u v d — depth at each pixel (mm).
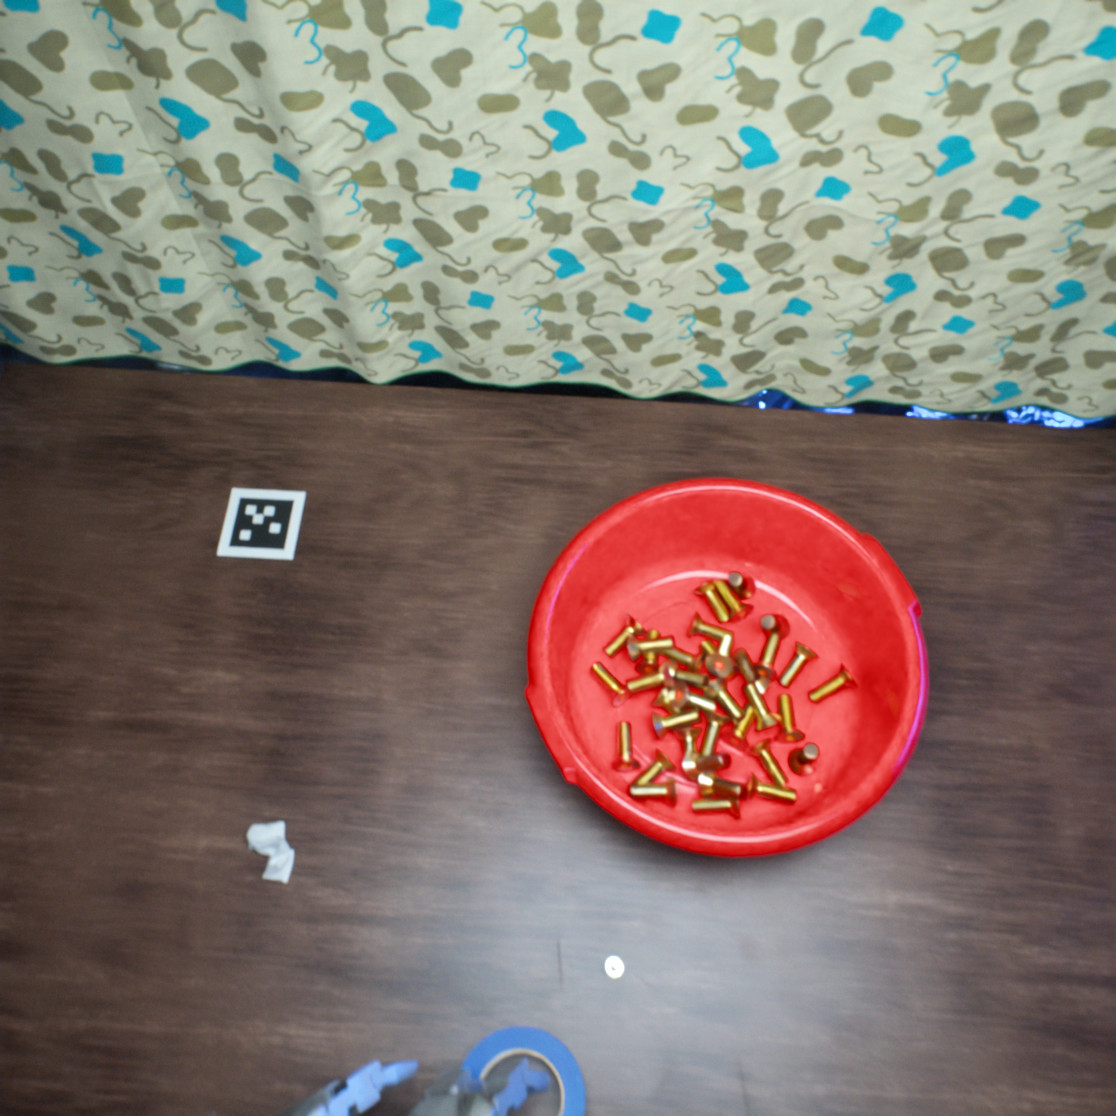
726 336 1186
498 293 1153
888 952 1015
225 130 983
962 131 912
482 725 1120
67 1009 1000
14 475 1264
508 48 876
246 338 1290
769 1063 974
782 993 1000
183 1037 988
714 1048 980
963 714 1120
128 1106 963
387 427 1289
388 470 1261
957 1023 987
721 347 1207
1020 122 898
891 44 846
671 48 851
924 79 861
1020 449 1266
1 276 1187
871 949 1017
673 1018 991
